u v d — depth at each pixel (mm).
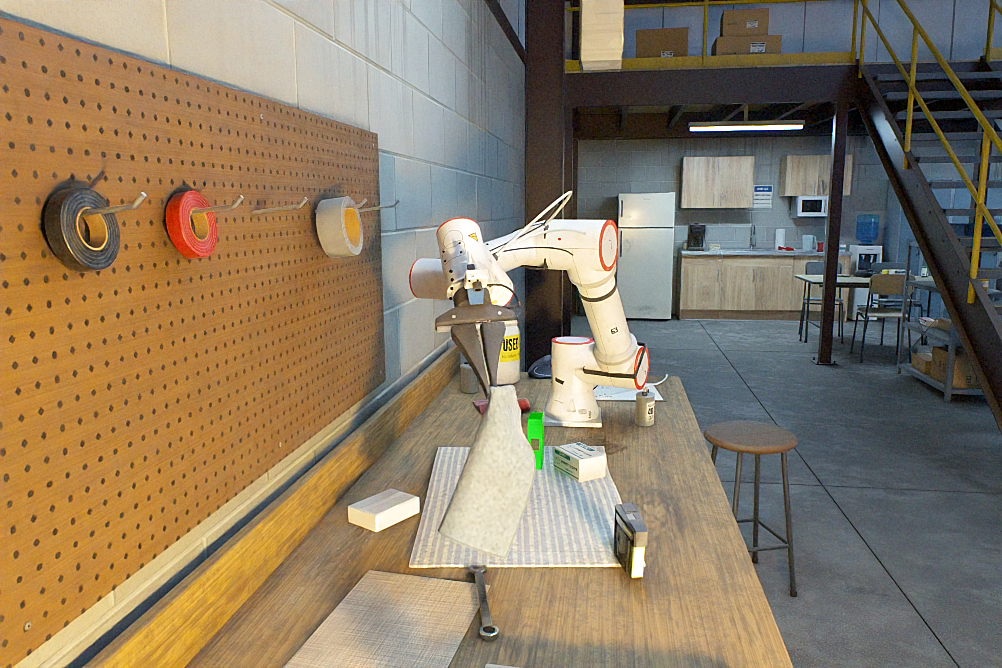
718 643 996
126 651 831
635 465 1688
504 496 1122
